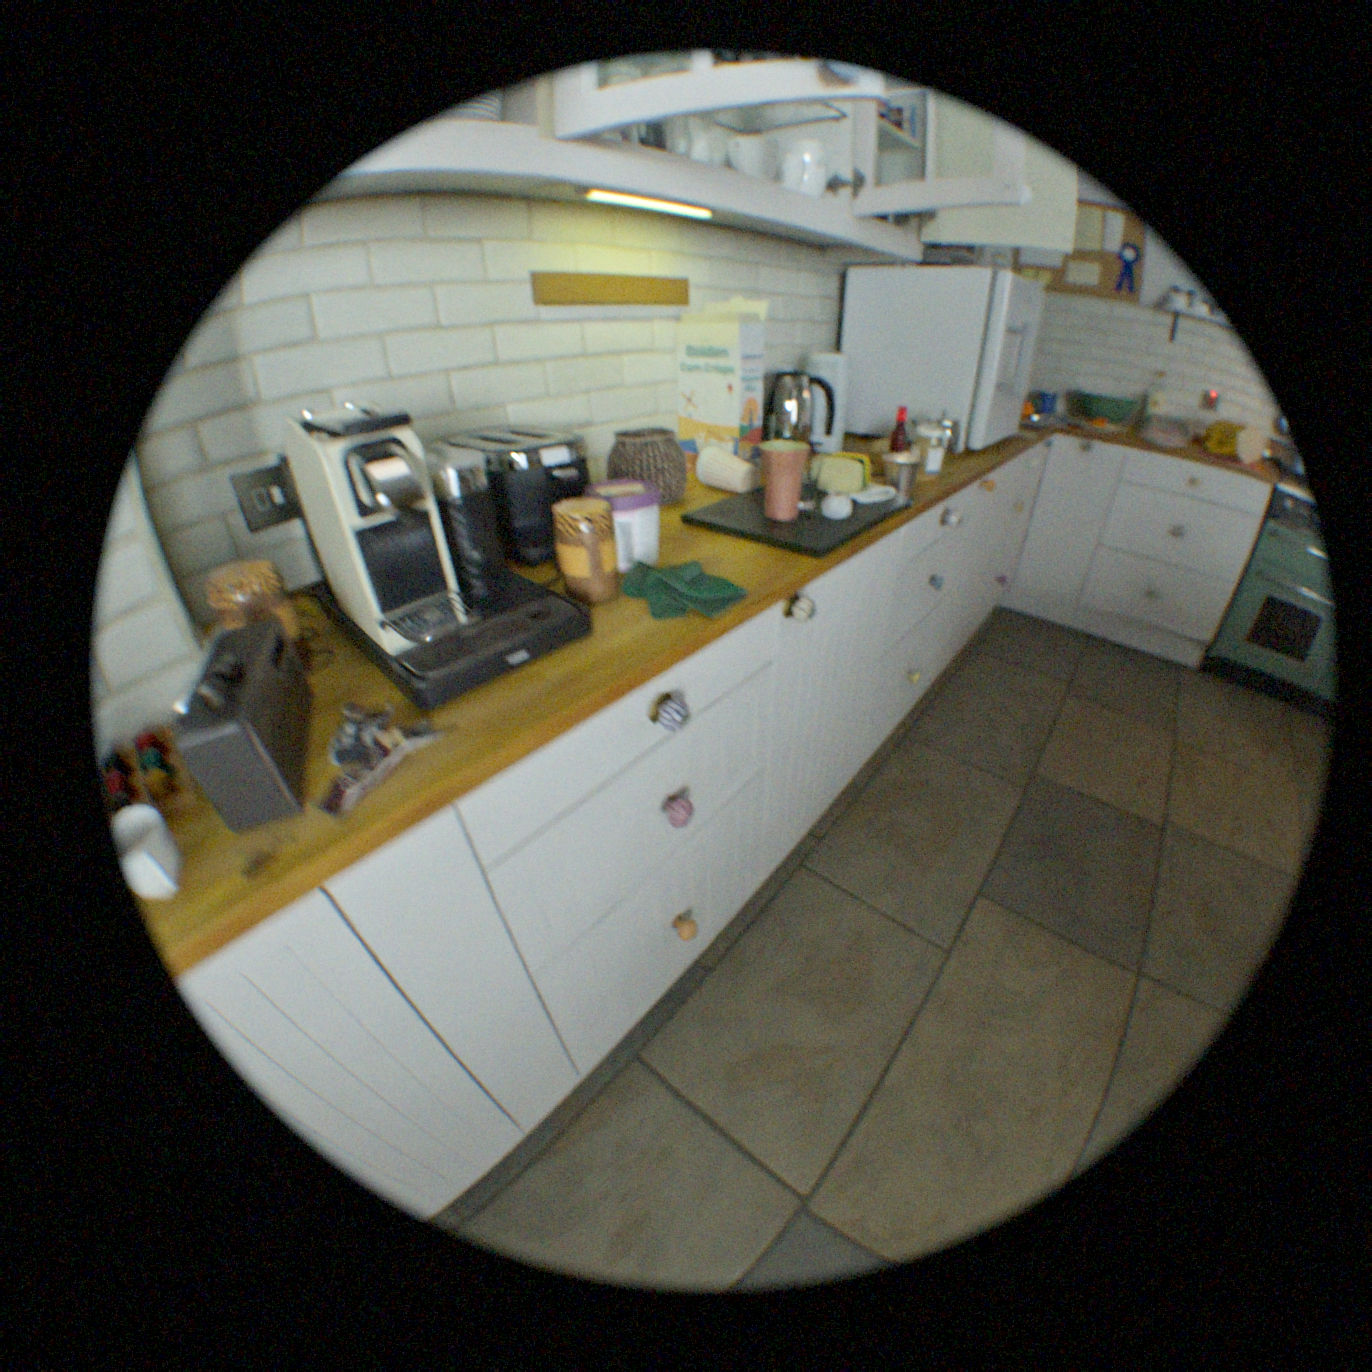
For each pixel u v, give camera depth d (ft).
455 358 2.811
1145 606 7.317
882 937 4.130
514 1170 2.802
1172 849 4.671
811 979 3.864
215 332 1.885
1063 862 4.644
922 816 5.162
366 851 1.324
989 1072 3.245
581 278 3.110
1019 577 8.369
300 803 1.330
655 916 2.862
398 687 1.782
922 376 4.929
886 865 4.701
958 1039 3.447
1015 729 6.234
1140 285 6.798
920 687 5.810
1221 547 6.351
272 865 1.202
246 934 1.118
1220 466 5.928
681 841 2.784
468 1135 2.216
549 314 3.127
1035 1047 3.350
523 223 2.771
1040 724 6.303
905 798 5.362
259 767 1.209
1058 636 8.076
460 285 2.670
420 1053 1.804
